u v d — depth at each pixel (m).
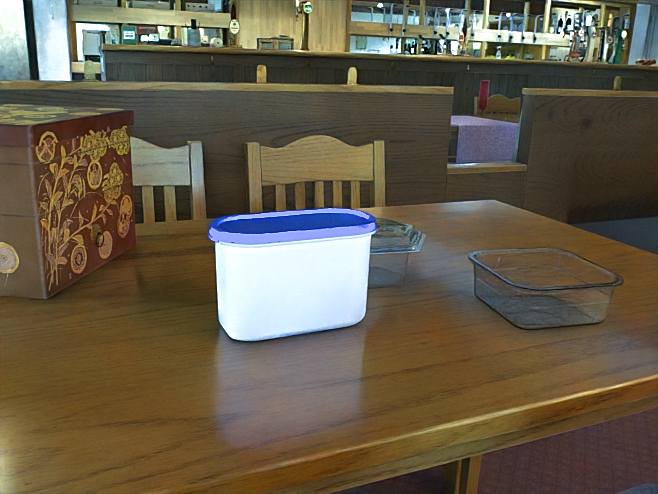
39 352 0.622
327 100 2.179
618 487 1.593
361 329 0.702
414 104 2.318
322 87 2.159
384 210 1.271
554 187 2.698
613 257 1.002
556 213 2.744
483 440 0.594
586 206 2.804
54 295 0.770
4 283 0.757
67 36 5.810
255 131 2.109
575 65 6.224
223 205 2.137
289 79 5.215
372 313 0.747
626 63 8.722
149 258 0.923
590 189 2.785
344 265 0.673
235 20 5.203
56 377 0.575
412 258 0.964
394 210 1.274
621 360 0.645
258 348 0.647
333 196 1.541
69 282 0.801
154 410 0.527
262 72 2.102
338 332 0.692
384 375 0.600
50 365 0.597
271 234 0.621
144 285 0.814
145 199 1.411
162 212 2.061
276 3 6.609
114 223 0.911
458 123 3.196
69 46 5.854
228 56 4.950
